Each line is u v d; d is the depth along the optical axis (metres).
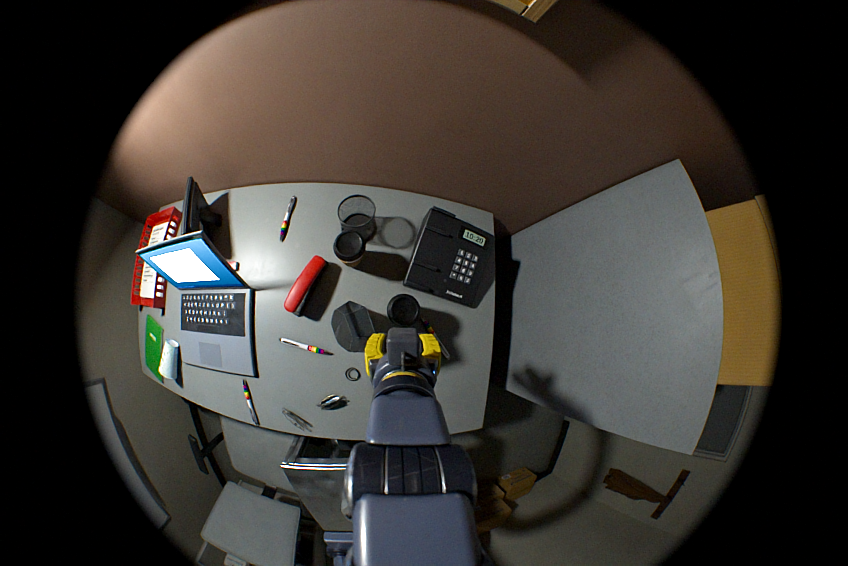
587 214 0.397
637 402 0.224
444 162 0.388
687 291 0.143
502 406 1.406
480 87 0.174
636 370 0.250
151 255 0.111
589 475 1.036
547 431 1.582
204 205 0.266
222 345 0.320
